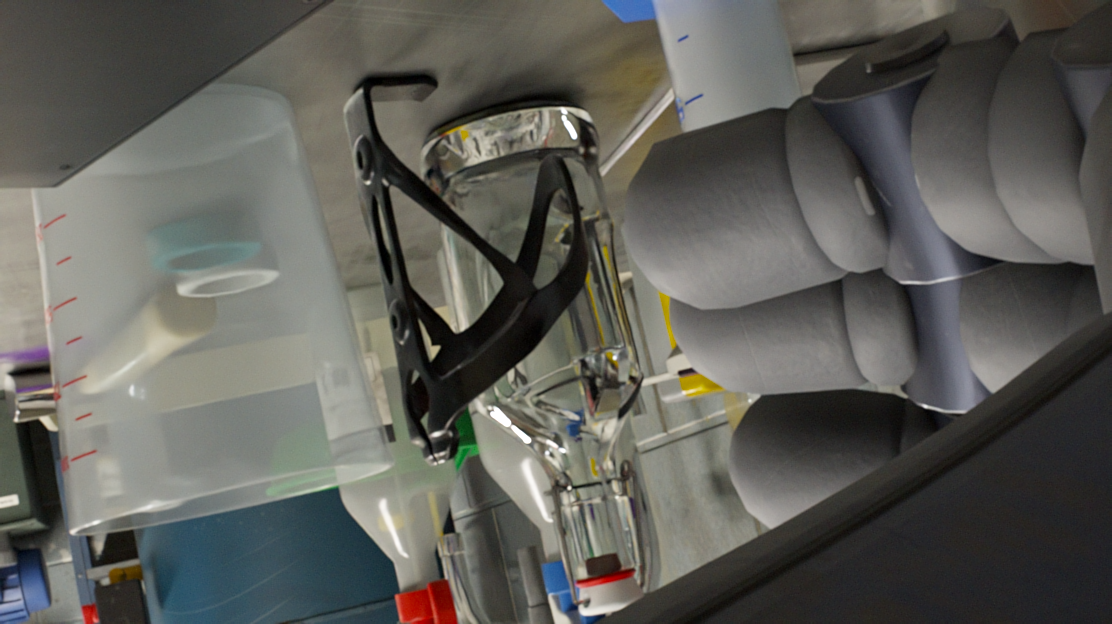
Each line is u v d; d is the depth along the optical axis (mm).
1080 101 77
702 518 1551
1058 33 82
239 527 2358
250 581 2347
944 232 92
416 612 1016
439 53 592
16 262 763
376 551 2393
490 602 2764
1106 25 79
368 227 623
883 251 96
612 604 669
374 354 1016
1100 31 78
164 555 2421
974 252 91
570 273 588
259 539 2352
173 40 410
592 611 672
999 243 88
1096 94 75
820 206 95
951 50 89
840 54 709
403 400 604
